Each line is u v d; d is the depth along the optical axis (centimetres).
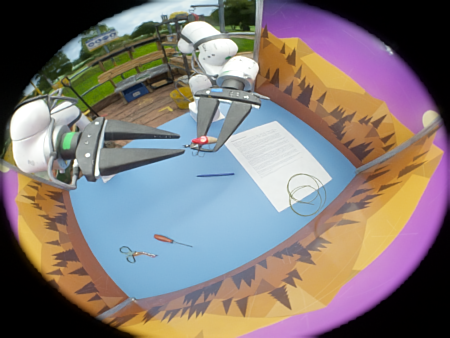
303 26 19.4
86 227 46.9
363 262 11.3
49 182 39.7
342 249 19.0
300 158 58.9
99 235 45.8
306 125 66.7
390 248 9.0
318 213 49.0
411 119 17.9
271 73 56.5
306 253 27.3
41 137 7.9
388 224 13.9
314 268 19.1
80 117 26.6
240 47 958.7
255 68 25.0
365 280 7.3
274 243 45.4
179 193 54.2
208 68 29.3
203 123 26.7
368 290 5.1
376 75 18.9
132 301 29.1
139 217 50.2
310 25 17.1
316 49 27.7
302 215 49.0
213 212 51.0
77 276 20.7
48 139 8.4
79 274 22.6
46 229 24.3
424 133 14.5
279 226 48.0
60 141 10.8
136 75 162.1
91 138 14.2
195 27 17.6
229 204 52.1
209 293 27.5
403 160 23.2
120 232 47.2
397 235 9.8
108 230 47.2
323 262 19.2
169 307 21.8
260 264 35.8
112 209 51.3
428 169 10.2
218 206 51.9
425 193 8.8
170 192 54.4
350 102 37.4
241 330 7.6
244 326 8.7
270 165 57.9
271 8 15.3
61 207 42.0
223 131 26.5
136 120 169.8
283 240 45.7
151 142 64.4
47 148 8.8
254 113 70.1
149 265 41.7
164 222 49.6
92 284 23.4
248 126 66.3
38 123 6.5
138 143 64.7
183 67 134.1
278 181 55.1
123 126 18.7
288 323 6.5
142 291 35.0
